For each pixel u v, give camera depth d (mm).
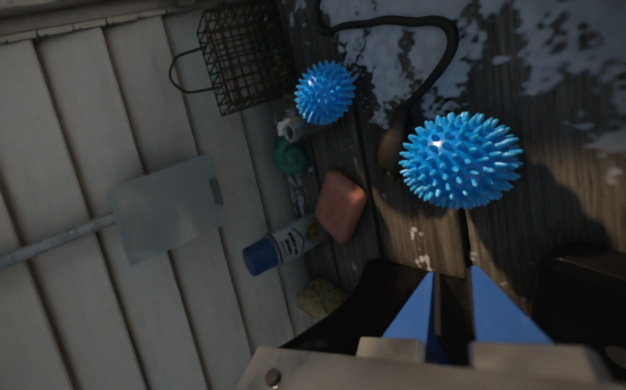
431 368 59
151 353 433
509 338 65
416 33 217
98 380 406
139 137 418
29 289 366
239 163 467
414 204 261
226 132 458
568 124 155
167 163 428
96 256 394
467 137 167
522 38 163
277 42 365
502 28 170
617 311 139
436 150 177
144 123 417
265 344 505
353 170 324
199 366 453
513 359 58
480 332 71
